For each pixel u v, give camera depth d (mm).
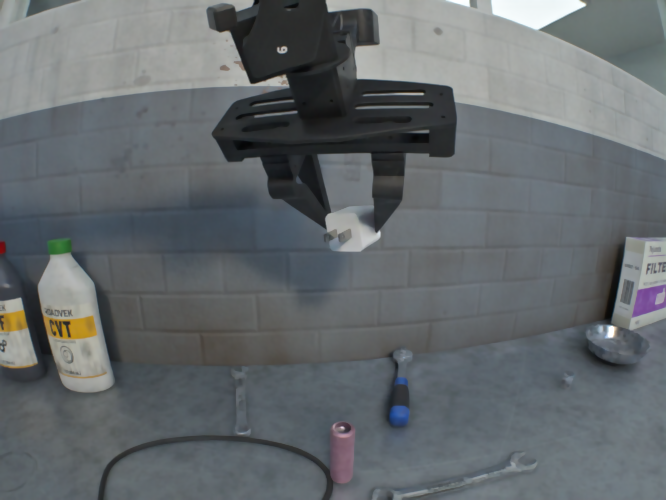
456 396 437
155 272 477
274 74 147
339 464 274
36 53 357
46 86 377
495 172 551
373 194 201
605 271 657
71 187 423
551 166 573
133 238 461
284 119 185
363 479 291
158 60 416
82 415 323
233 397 426
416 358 557
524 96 535
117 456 268
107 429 312
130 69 409
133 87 416
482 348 583
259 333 527
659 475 204
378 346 570
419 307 570
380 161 188
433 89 179
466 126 526
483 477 273
